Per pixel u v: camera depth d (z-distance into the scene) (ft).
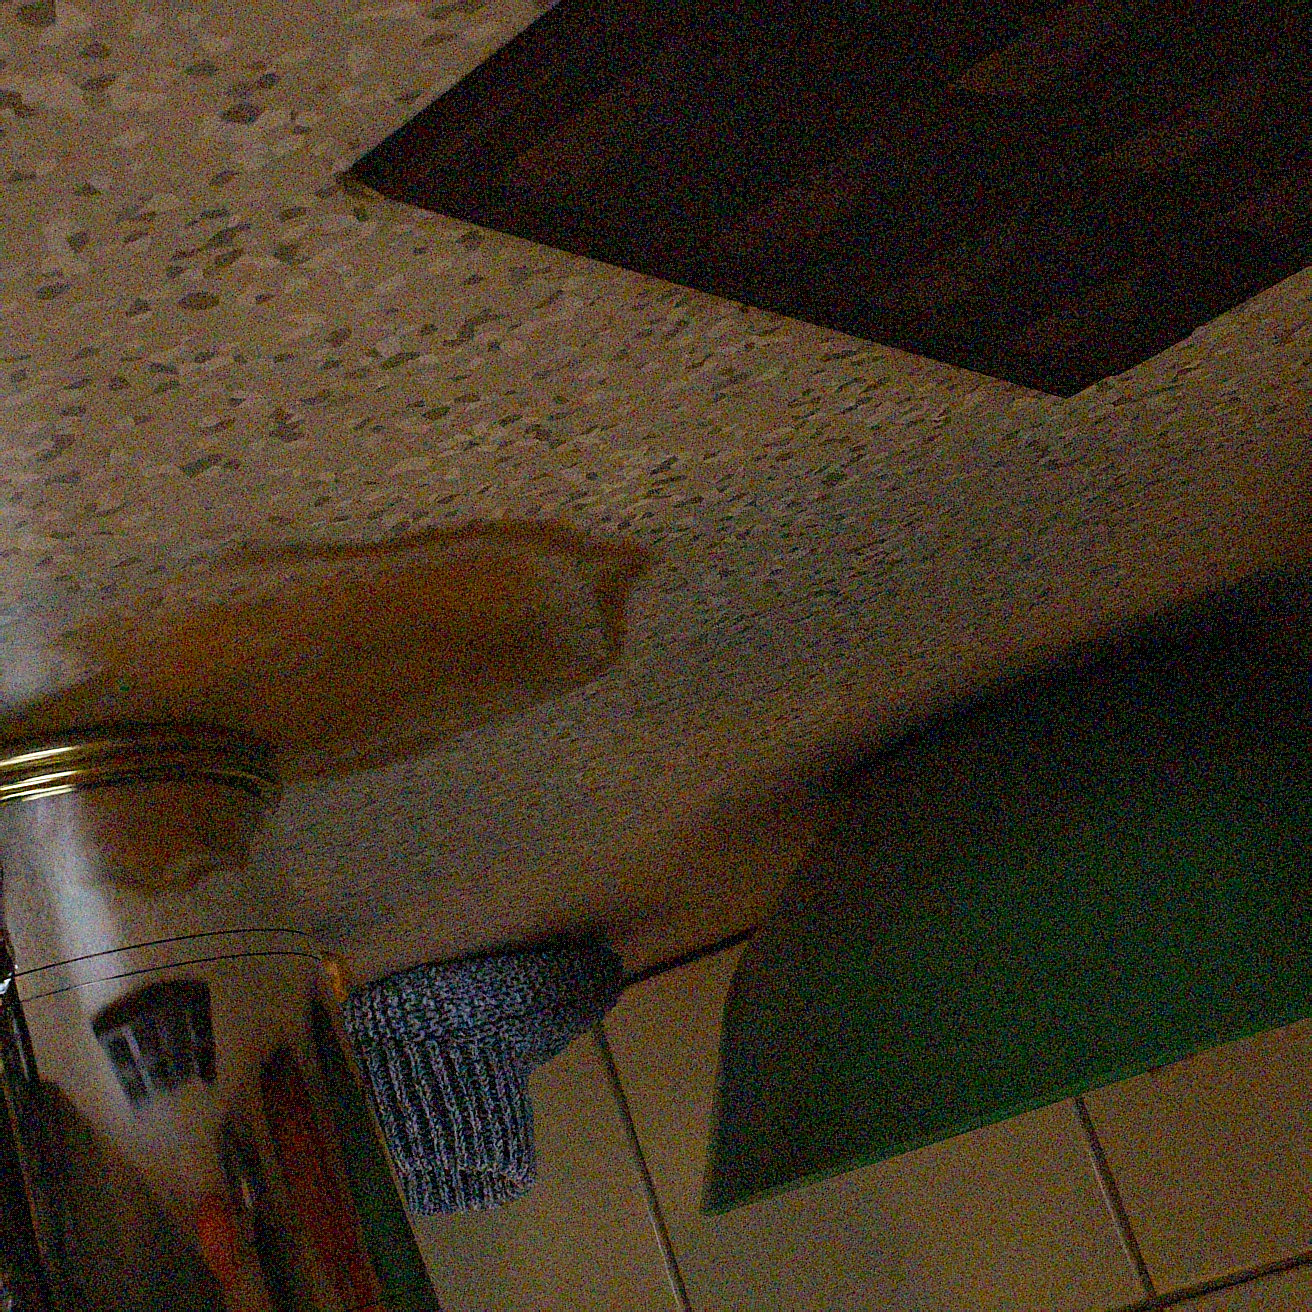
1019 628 1.337
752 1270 2.285
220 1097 0.888
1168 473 1.101
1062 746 1.430
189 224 0.559
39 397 0.625
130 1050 0.878
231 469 0.718
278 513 0.768
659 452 0.833
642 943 2.168
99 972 0.888
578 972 1.961
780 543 1.000
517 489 0.822
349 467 0.749
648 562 0.963
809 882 1.525
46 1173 0.851
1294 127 0.672
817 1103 1.385
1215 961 1.263
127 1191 0.854
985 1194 2.193
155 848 0.926
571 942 2.004
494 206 0.576
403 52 0.515
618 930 2.027
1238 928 1.273
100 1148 0.858
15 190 0.519
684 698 1.230
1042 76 0.583
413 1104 1.790
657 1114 2.351
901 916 1.389
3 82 0.476
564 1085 2.401
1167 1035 1.245
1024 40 0.579
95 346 0.606
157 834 0.930
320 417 0.701
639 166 0.554
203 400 0.661
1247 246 0.787
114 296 0.583
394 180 0.553
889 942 1.387
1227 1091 2.108
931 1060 1.321
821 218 0.625
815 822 1.795
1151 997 1.262
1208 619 1.504
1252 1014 1.236
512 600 0.947
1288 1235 2.068
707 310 0.718
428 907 1.599
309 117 0.529
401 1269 0.926
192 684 0.915
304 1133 0.910
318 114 0.529
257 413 0.683
